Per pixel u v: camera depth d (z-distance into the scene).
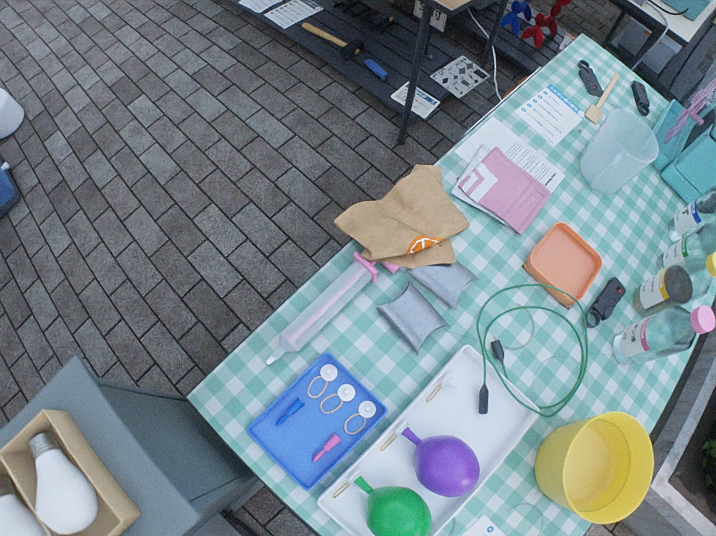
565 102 0.816
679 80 1.747
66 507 0.276
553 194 0.730
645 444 0.475
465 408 0.592
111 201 1.444
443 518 0.521
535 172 0.743
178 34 1.778
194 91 1.644
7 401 1.154
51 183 1.461
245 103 1.624
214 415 0.571
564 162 0.758
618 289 0.659
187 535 0.532
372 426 0.559
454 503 0.539
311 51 1.598
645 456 0.472
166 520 0.324
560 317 0.650
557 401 0.602
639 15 1.033
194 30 1.788
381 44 1.632
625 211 0.731
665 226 0.727
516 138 0.768
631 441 0.502
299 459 0.555
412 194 0.680
